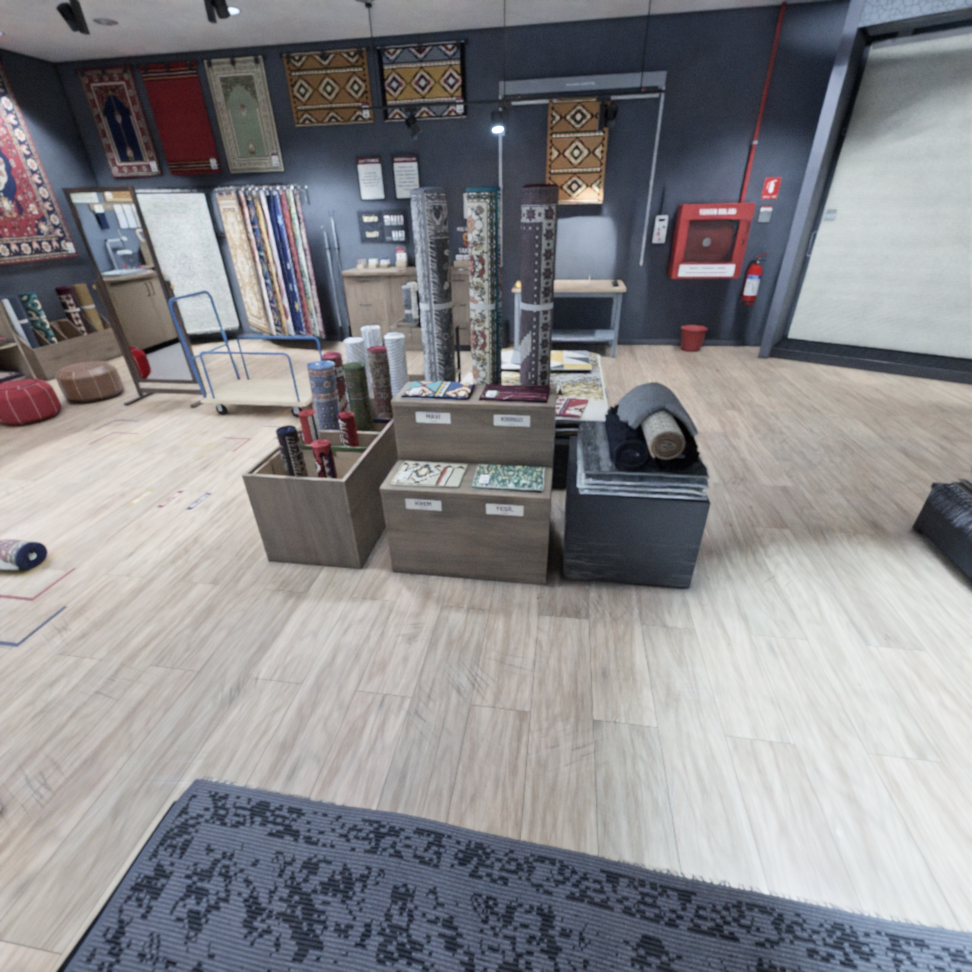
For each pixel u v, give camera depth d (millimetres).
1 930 1230
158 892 959
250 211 5404
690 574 2190
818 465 3236
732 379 4798
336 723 1701
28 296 5118
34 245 5343
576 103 4817
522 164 5266
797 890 1262
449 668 1892
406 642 2009
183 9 4122
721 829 1388
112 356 6017
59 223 5592
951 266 4575
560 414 2935
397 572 2388
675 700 1748
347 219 5807
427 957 868
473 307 2340
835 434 3646
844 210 4874
